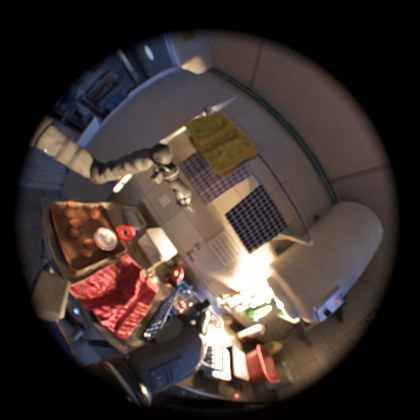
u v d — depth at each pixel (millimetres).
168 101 490
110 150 556
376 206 284
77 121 1000
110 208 488
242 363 393
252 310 754
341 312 423
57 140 114
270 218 493
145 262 510
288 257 482
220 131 334
